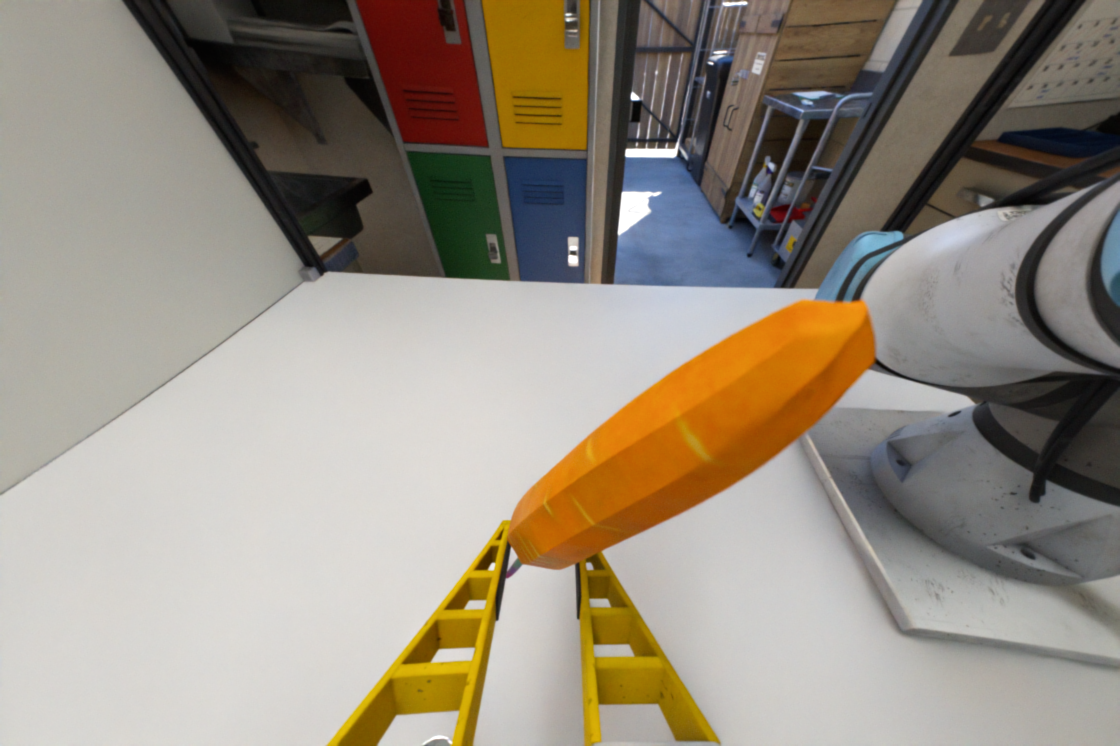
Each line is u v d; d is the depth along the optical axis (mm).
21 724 231
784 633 253
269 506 316
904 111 1221
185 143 441
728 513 313
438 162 1100
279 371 439
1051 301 107
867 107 1297
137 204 400
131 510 317
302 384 423
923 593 260
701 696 229
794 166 2892
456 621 112
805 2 2302
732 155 2996
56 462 350
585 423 384
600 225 1504
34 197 340
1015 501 248
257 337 486
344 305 546
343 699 229
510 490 326
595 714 90
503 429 377
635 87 4492
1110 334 91
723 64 3226
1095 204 103
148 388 409
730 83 3166
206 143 461
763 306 557
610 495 62
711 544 294
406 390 418
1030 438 238
